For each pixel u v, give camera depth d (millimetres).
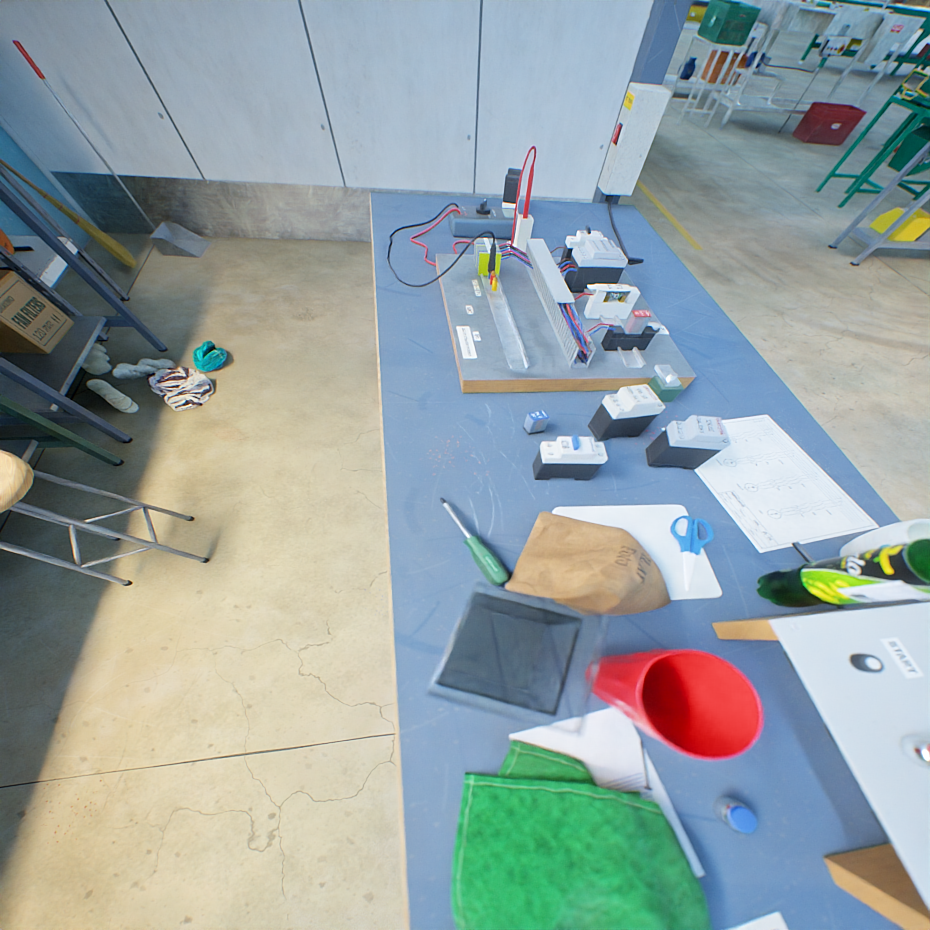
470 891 235
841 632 296
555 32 1591
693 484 458
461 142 1914
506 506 419
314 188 2039
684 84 4833
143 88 1628
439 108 1783
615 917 220
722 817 280
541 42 1614
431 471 436
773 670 349
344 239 2309
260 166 1926
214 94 1666
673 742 220
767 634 302
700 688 263
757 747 315
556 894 221
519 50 1630
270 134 1812
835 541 431
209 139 1808
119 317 1513
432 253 695
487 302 574
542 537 396
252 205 2087
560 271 583
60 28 1456
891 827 233
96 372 1560
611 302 549
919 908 225
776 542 422
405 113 1788
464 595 362
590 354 493
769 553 415
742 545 418
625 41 1636
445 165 2000
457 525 401
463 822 268
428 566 375
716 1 3603
